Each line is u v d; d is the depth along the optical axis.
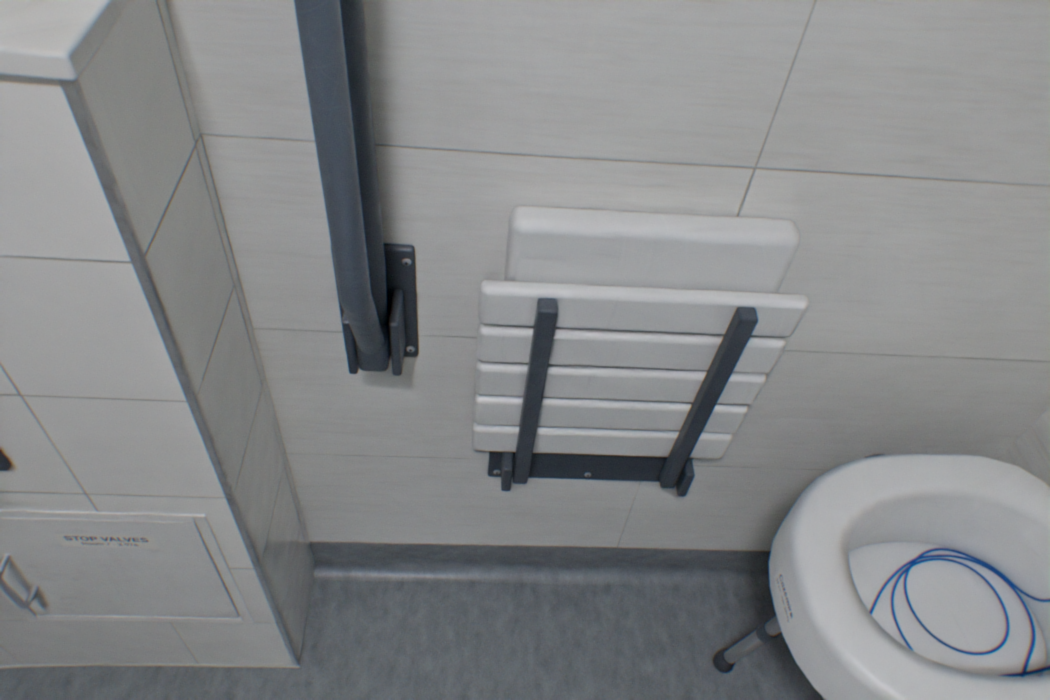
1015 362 1.122
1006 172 0.869
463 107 0.794
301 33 0.569
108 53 0.603
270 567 1.187
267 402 1.127
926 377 1.144
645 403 1.104
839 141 0.835
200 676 1.398
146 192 0.684
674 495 1.383
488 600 1.538
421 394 1.149
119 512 1.000
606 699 1.433
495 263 0.956
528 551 1.530
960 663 1.021
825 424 1.228
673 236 0.875
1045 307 1.036
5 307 0.718
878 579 1.092
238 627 1.287
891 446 1.279
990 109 0.809
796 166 0.858
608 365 1.018
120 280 0.695
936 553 1.127
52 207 0.633
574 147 0.833
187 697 1.372
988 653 1.031
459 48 0.747
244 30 0.729
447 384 1.133
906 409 1.202
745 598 1.588
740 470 1.325
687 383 1.054
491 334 0.964
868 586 1.083
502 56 0.754
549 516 1.431
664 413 1.113
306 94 0.780
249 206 0.883
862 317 1.043
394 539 1.484
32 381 0.799
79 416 0.845
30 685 1.367
